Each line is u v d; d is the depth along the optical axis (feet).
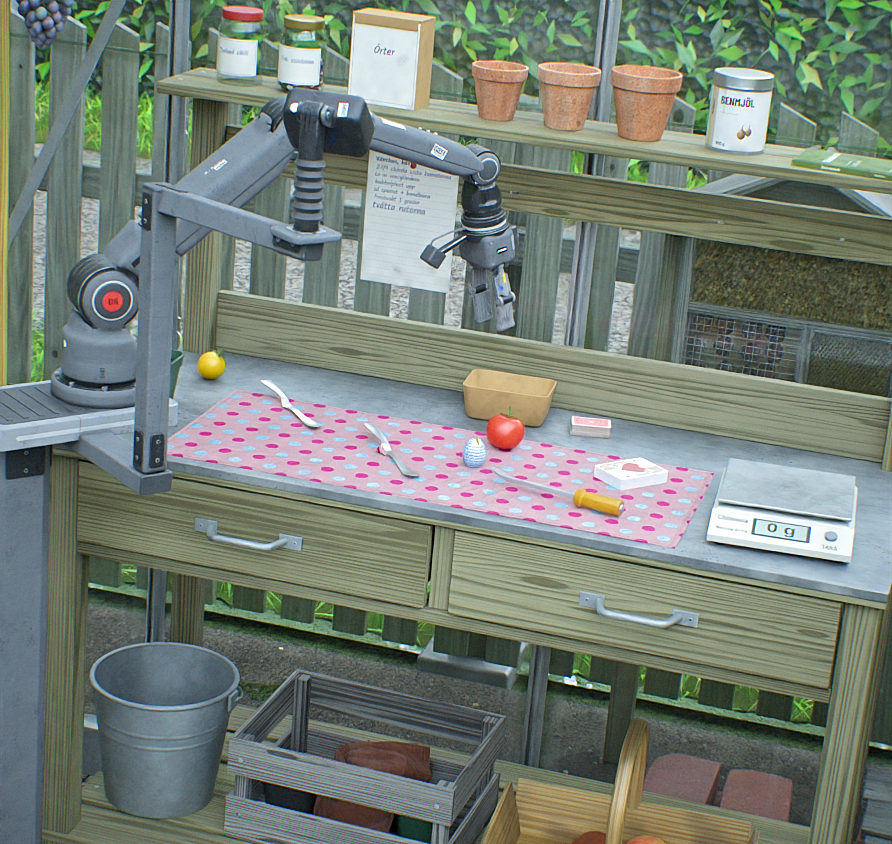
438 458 9.804
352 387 10.739
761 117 9.694
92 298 8.626
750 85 9.613
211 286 10.950
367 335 10.876
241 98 10.183
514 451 9.988
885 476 10.112
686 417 10.509
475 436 10.150
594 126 10.119
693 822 10.395
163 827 10.456
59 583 9.907
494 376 10.611
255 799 10.691
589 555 9.067
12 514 8.674
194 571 9.677
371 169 10.596
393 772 10.586
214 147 10.700
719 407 10.445
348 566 9.407
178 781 10.459
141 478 8.230
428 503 9.247
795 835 10.918
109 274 8.631
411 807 10.015
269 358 11.076
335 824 10.182
